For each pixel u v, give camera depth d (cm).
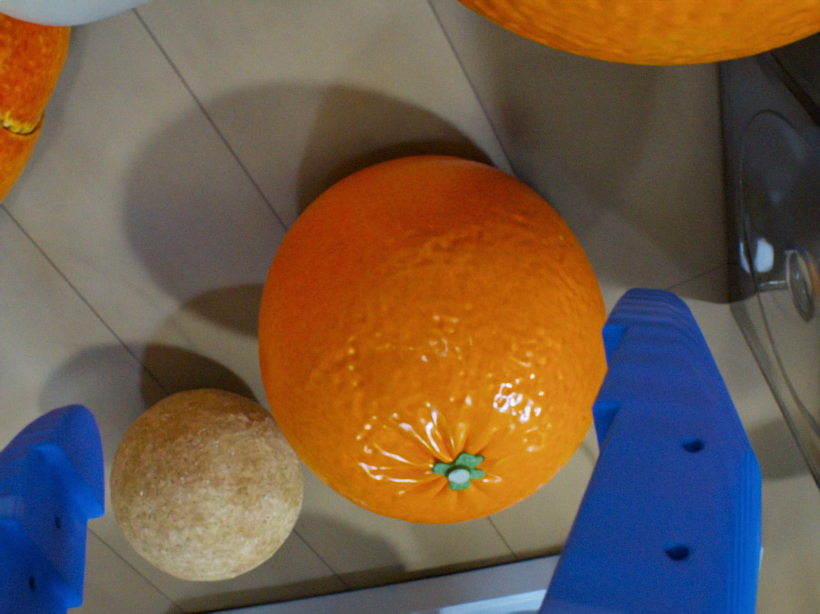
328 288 15.4
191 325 20.8
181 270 19.9
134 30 16.6
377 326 14.9
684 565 6.6
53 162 18.1
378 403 14.9
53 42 14.4
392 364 14.8
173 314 20.6
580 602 6.6
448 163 16.8
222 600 27.0
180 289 20.2
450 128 18.5
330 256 15.7
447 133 18.5
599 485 7.4
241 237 19.6
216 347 21.3
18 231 18.9
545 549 26.9
